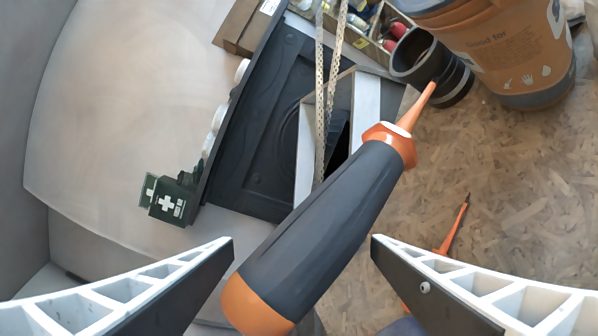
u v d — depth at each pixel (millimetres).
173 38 1063
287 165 1356
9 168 565
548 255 147
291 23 1280
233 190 1233
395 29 1383
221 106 1079
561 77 153
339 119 1378
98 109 955
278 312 58
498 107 280
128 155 1056
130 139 1052
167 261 52
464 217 281
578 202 132
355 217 79
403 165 101
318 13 760
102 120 973
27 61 542
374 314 345
